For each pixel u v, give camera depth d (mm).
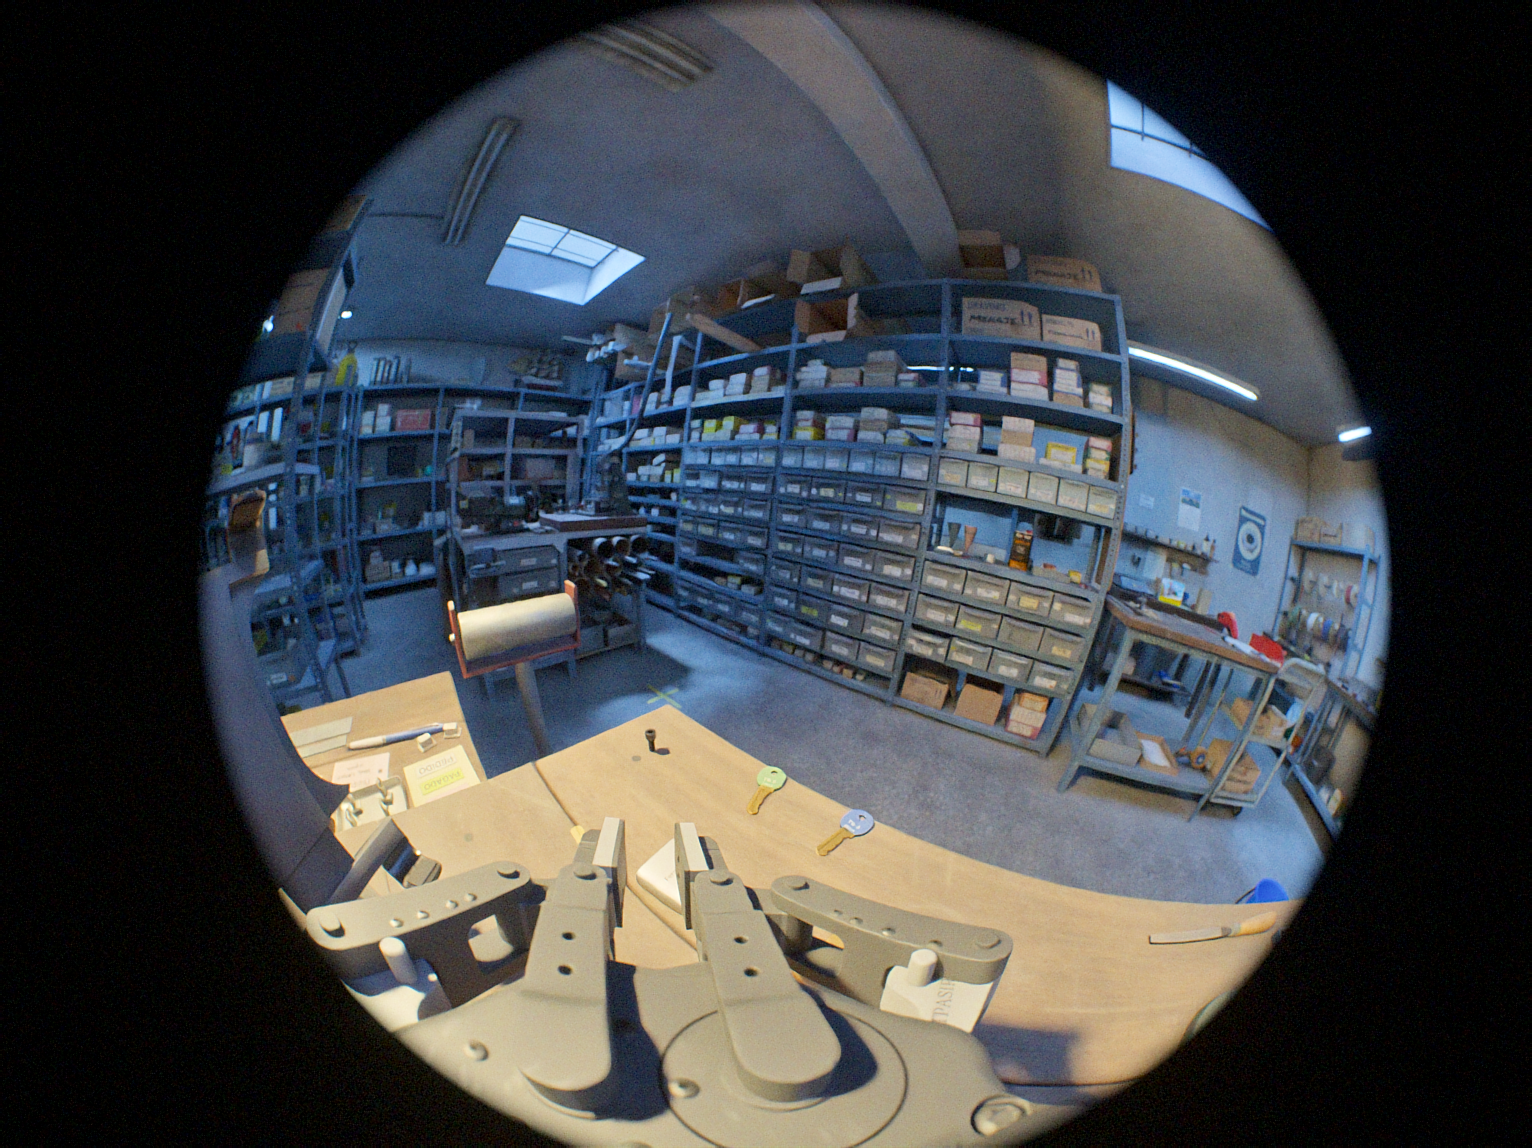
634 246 1607
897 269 1889
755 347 2135
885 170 789
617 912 63
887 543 1867
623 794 220
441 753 221
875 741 1684
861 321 1774
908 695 1957
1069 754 1526
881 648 1964
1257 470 1245
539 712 358
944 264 1424
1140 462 2098
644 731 268
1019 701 1627
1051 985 79
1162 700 2038
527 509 1548
